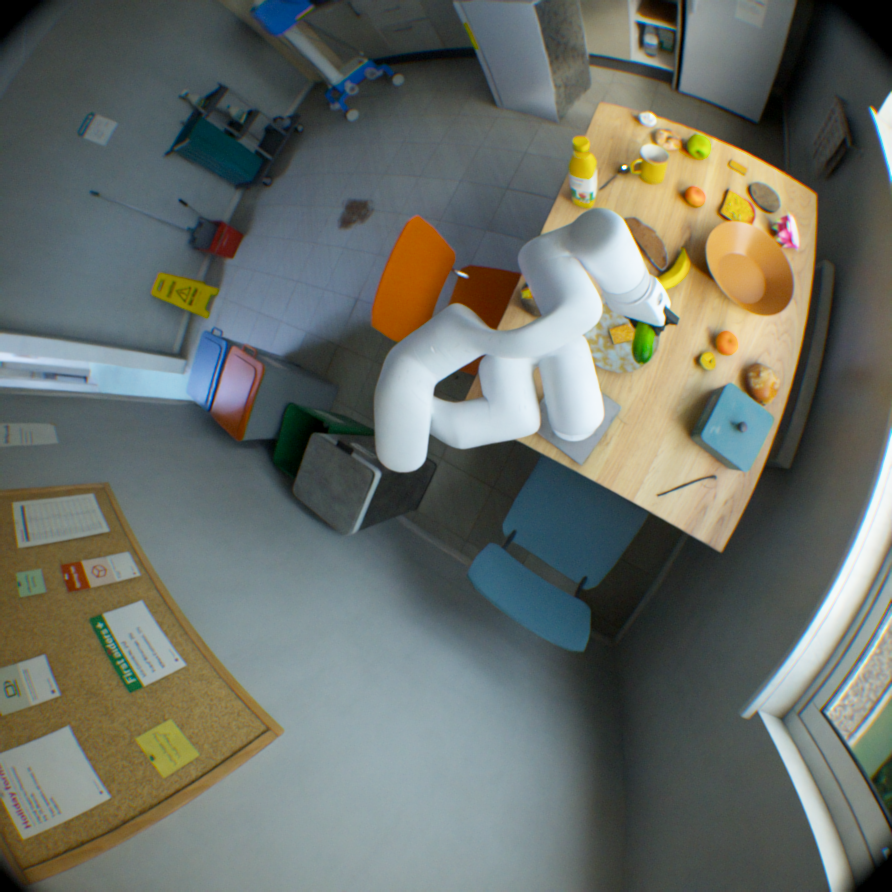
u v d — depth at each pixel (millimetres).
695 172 628
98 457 931
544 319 363
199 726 427
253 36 1350
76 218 1300
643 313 448
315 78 2080
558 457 837
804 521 548
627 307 456
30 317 1319
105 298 1893
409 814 449
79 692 310
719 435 607
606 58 1139
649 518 1375
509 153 1546
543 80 1117
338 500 1267
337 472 1265
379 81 1894
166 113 1371
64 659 336
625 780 629
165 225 2043
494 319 1187
